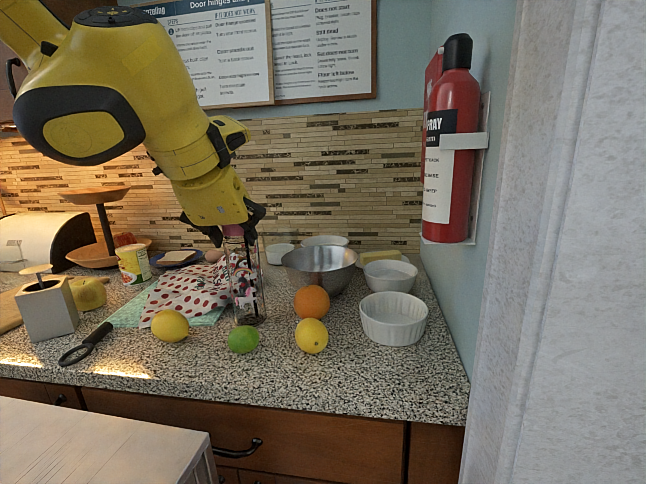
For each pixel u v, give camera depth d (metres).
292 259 0.798
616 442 0.280
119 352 0.562
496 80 0.365
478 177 0.423
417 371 0.481
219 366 0.513
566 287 0.245
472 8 0.457
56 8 0.749
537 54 0.242
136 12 0.292
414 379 0.465
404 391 0.443
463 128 0.390
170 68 0.314
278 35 0.872
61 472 0.376
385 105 0.894
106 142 0.319
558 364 0.266
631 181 0.215
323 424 0.484
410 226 0.981
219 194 0.448
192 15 0.889
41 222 1.029
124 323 0.653
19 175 1.170
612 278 0.237
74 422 0.449
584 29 0.197
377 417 0.438
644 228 0.223
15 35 0.324
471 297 0.457
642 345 0.249
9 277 0.959
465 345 0.485
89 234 1.084
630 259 0.231
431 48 0.806
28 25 0.322
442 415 0.419
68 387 0.564
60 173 1.137
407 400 0.427
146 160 1.063
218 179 0.432
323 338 0.510
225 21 0.876
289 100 0.921
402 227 0.986
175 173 0.391
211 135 0.384
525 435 0.294
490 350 0.335
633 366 0.256
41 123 0.286
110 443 0.413
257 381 0.476
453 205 0.419
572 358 0.262
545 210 0.237
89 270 0.990
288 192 1.014
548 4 0.227
